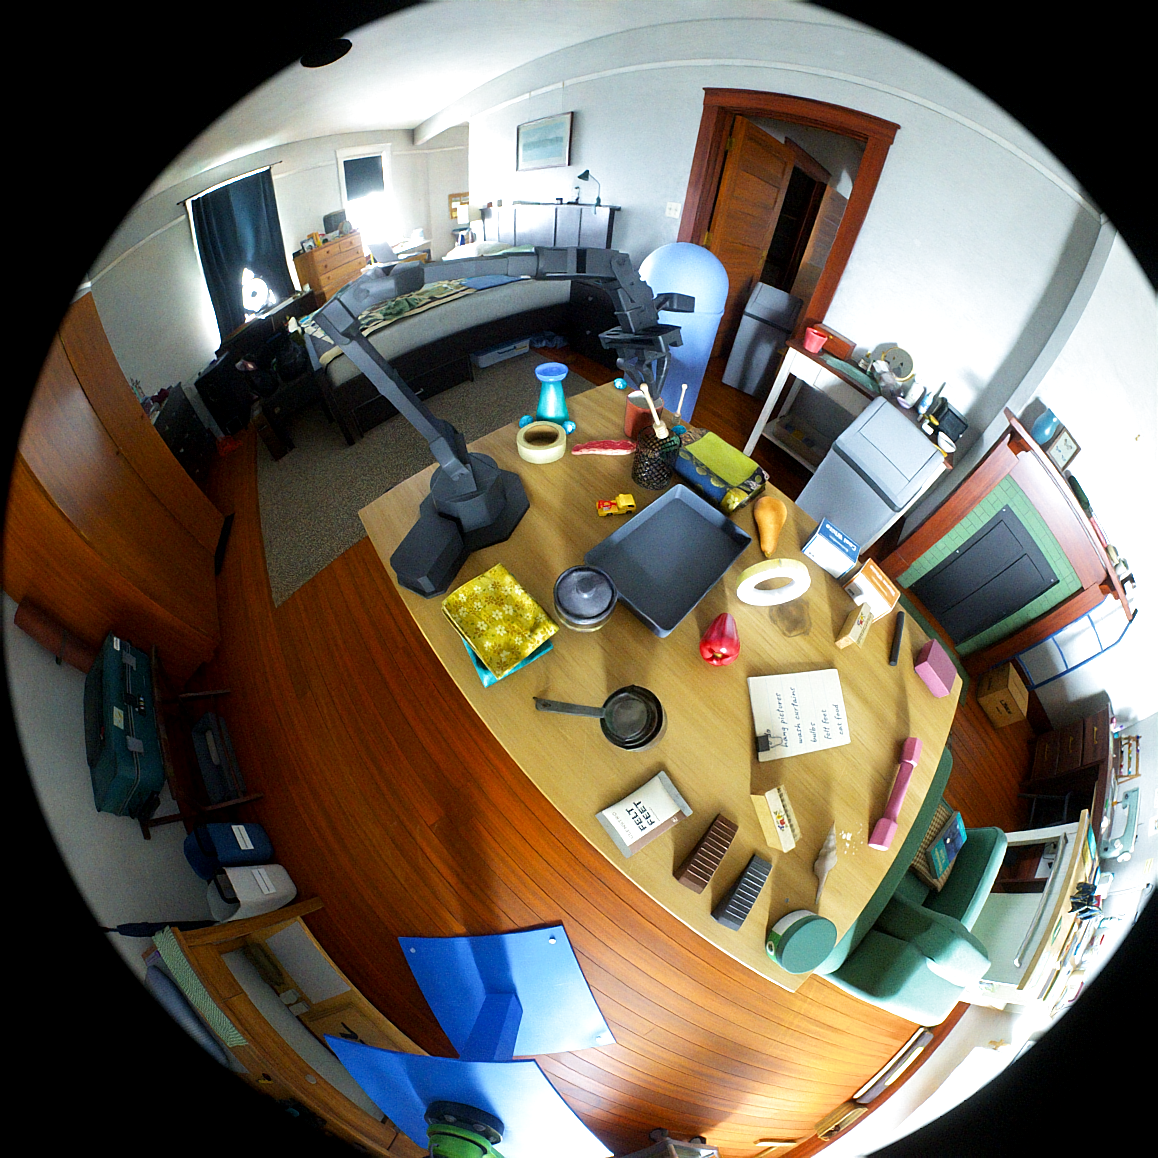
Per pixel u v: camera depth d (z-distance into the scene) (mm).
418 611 515
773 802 389
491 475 554
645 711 438
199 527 1045
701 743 467
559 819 992
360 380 1455
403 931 689
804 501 1345
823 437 1754
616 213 1580
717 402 2193
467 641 472
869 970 293
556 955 734
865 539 1156
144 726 337
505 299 1750
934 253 622
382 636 1208
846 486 1130
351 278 2166
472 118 1083
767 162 997
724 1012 617
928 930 279
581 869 916
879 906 419
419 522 530
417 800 950
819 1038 455
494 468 549
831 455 1125
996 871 392
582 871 912
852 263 980
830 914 332
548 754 441
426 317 1498
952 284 666
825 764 459
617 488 676
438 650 490
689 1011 628
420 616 511
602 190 1464
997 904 350
